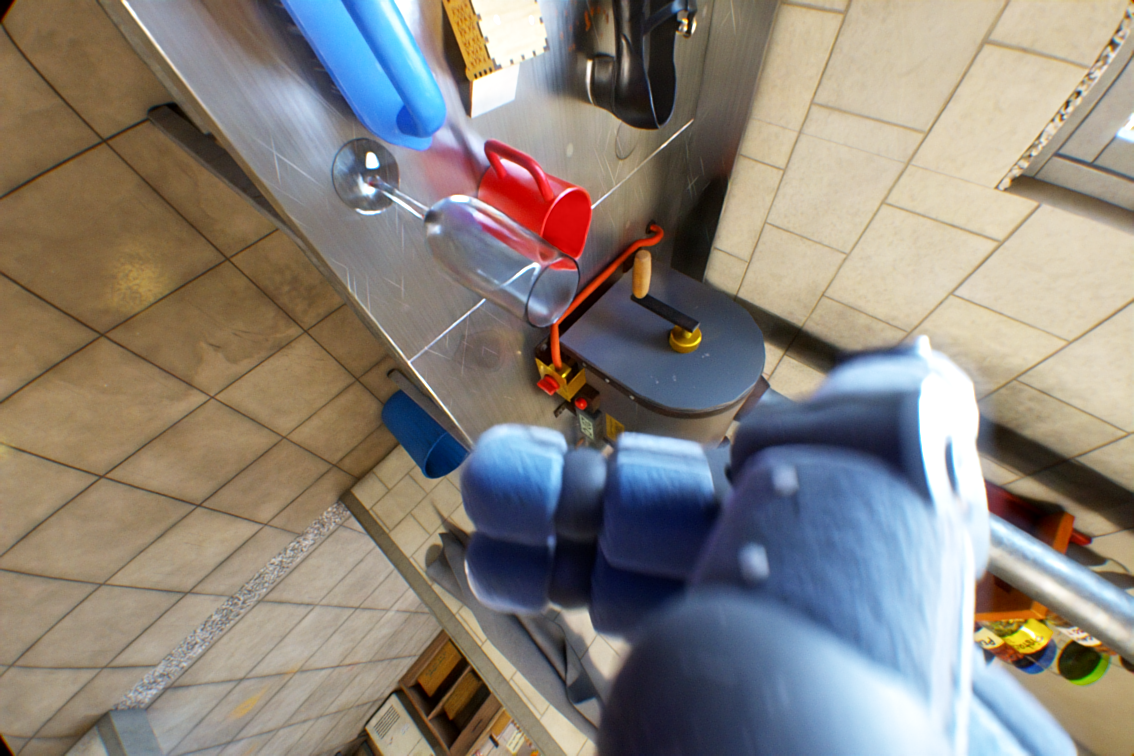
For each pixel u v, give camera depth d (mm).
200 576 1540
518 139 453
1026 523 809
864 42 526
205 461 1319
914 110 538
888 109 554
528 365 732
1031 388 674
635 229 767
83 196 837
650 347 675
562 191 402
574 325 713
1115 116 463
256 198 655
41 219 809
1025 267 573
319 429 1581
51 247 840
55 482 1053
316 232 347
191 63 247
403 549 1735
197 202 974
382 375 1670
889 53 518
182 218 969
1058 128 469
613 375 654
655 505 59
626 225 734
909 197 605
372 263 399
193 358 1138
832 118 601
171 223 960
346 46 268
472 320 552
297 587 1994
